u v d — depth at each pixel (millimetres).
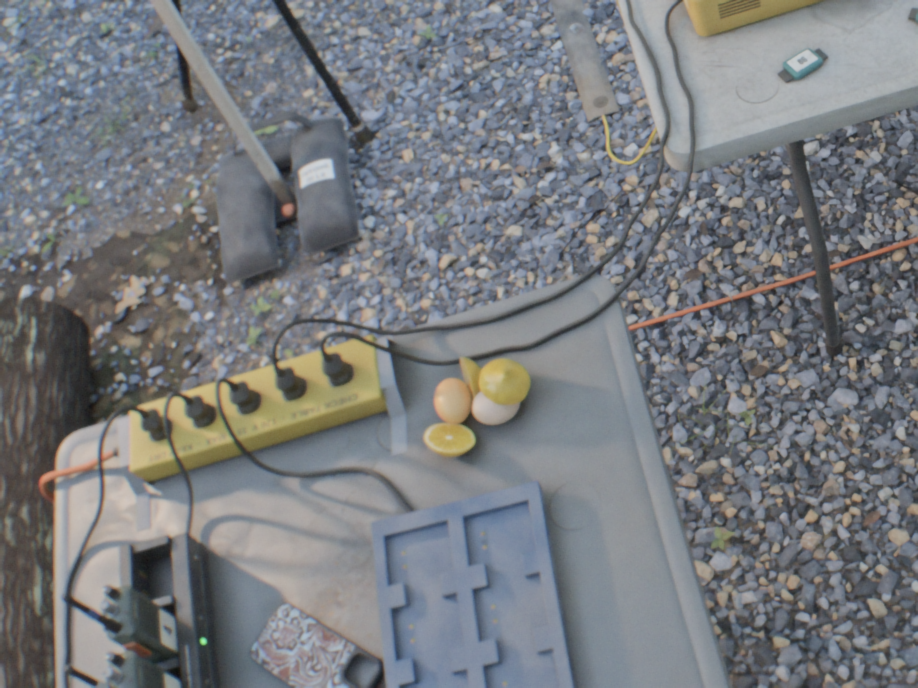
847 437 2123
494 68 2714
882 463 2084
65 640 1169
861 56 1652
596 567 1229
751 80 1634
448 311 2314
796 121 1590
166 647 1111
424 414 1346
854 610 1931
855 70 1637
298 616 1187
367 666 1165
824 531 2014
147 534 1256
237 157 2472
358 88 2699
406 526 1239
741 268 2343
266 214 2401
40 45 2877
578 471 1297
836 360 2219
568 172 2511
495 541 1237
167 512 1274
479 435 1327
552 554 1229
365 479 1297
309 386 1331
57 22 2920
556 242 2410
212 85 2166
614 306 1426
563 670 1141
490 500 1255
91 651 1168
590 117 2593
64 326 2101
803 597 1944
